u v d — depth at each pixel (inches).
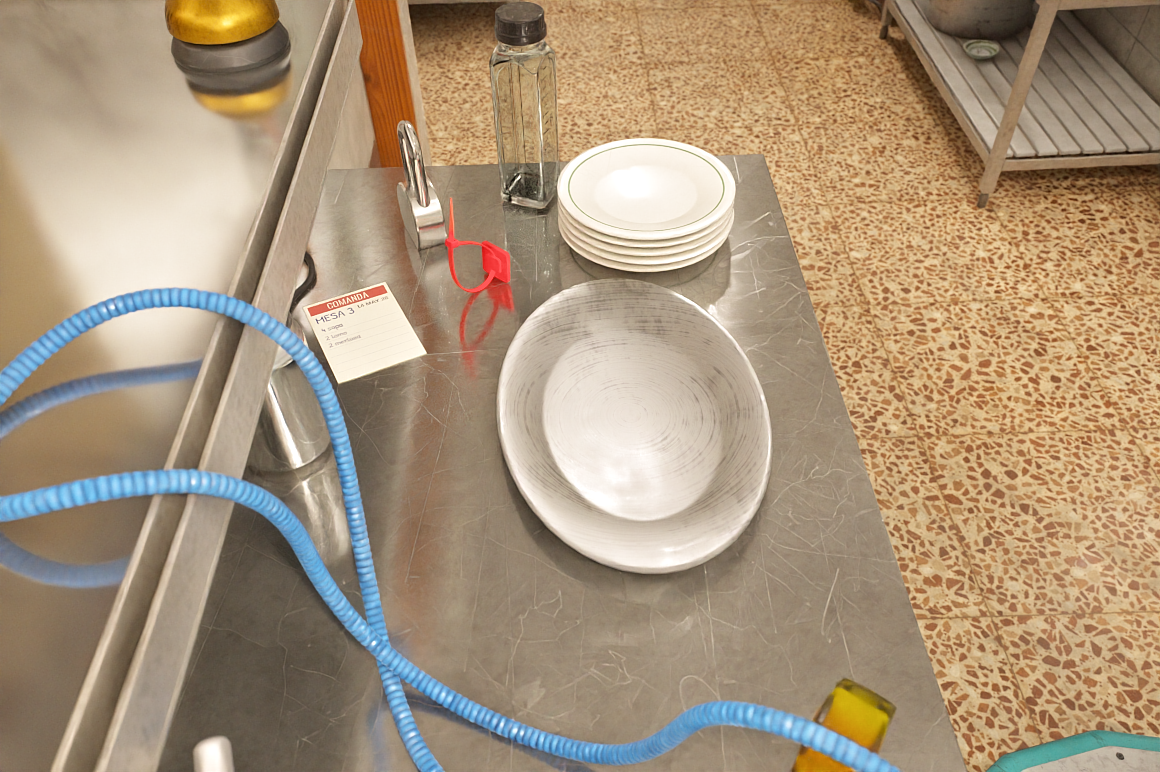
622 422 27.81
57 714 13.86
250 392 19.46
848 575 24.20
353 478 21.87
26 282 21.04
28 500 15.14
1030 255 88.95
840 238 91.52
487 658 22.75
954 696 58.23
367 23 72.85
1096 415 74.46
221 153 24.75
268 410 24.99
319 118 25.99
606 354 29.90
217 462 17.52
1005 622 61.76
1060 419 74.23
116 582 15.43
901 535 66.72
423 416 28.47
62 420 18.03
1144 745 45.51
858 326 82.43
